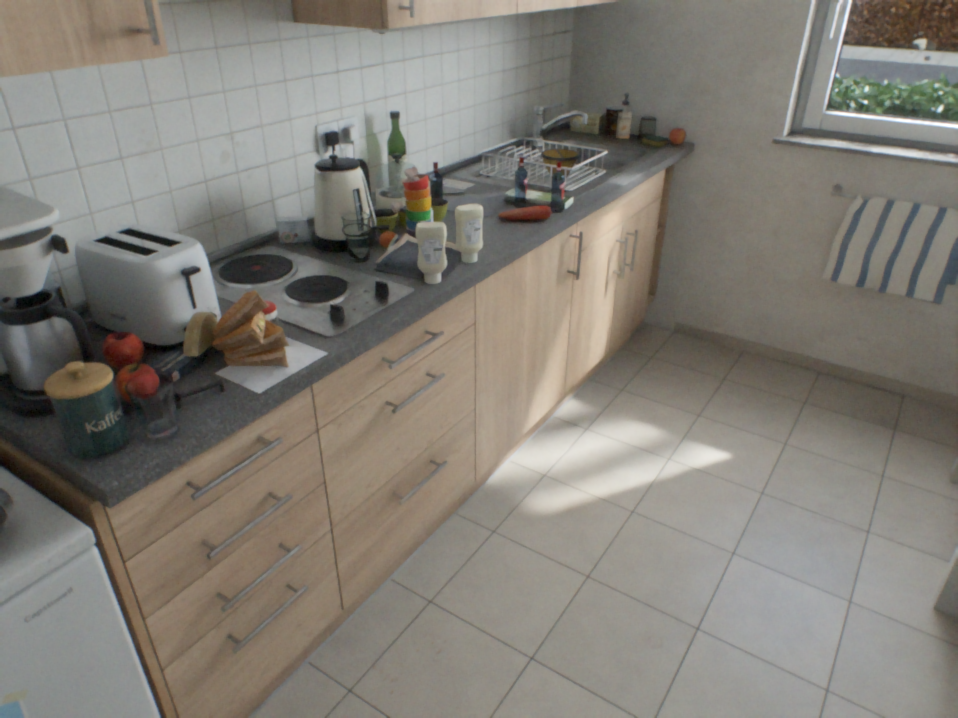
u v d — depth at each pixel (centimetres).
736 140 289.5
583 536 222.3
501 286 199.9
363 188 188.3
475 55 254.4
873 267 272.8
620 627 192.5
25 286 116.2
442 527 225.1
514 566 211.3
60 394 106.2
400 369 169.3
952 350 277.5
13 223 110.5
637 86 302.8
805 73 276.2
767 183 289.8
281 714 170.1
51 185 145.5
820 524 227.5
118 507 113.4
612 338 292.8
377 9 168.4
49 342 120.2
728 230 307.0
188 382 132.2
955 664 183.1
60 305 123.1
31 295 124.4
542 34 288.4
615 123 306.1
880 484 244.8
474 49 252.9
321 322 152.6
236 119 178.2
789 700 174.0
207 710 145.4
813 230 287.6
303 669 180.8
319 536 160.9
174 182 168.7
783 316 309.4
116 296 140.2
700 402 288.5
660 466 252.6
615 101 310.9
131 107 154.9
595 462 254.4
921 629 192.5
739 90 281.0
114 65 149.3
